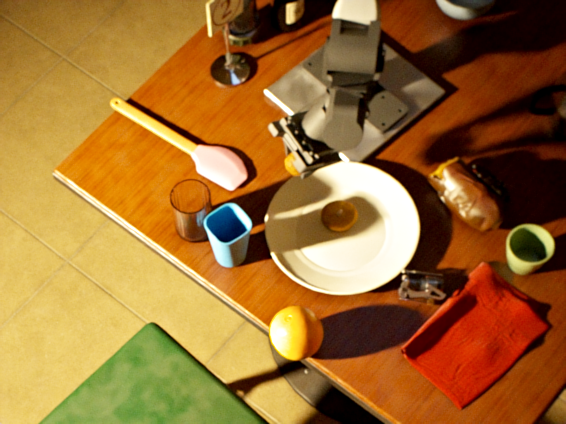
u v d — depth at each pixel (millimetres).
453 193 1728
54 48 2912
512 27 1900
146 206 1813
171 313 2559
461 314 1679
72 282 2615
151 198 1819
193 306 2561
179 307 2563
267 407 2442
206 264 1759
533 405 1615
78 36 2922
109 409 1973
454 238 1740
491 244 1730
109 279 2610
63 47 2911
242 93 1891
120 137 1874
